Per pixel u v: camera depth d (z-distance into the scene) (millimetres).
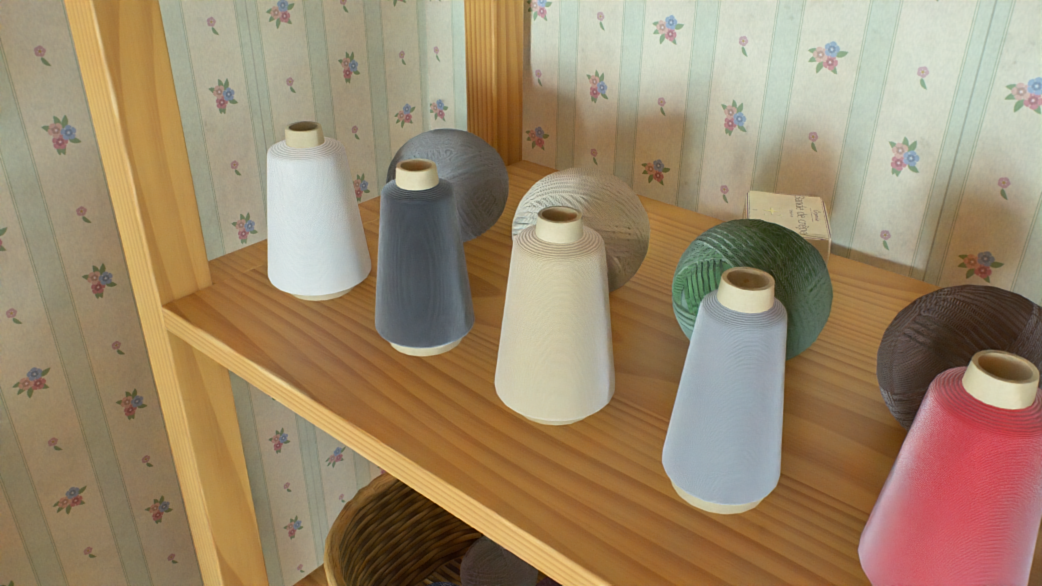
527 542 390
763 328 359
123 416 737
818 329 477
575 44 751
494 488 415
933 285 601
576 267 414
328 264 552
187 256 570
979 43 547
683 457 395
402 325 500
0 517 681
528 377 439
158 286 560
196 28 677
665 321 554
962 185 586
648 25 697
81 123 632
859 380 498
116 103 501
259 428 860
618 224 534
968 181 582
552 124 801
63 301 664
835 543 386
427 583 799
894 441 449
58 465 705
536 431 453
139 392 741
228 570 689
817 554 380
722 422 377
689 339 507
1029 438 299
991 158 568
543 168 791
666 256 636
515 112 783
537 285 419
